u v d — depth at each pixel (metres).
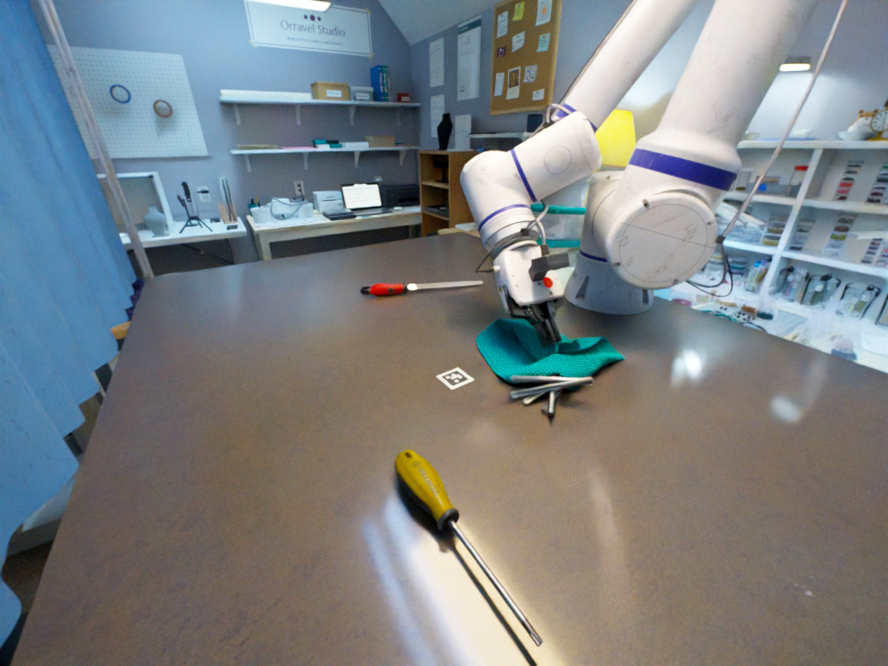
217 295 0.973
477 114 2.640
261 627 0.307
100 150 0.945
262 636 0.301
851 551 0.356
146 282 1.071
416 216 3.140
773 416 0.528
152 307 0.907
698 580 0.335
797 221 1.225
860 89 1.111
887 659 0.283
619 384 0.601
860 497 0.409
